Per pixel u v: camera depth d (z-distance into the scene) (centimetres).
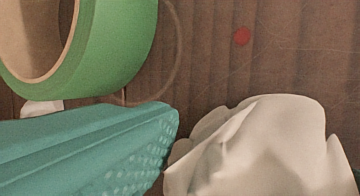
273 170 5.5
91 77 8.5
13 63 10.5
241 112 7.2
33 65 11.2
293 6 7.1
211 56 8.7
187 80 9.4
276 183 5.5
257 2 7.6
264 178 5.7
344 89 6.7
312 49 7.0
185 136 9.8
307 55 7.1
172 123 6.8
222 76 8.6
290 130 6.4
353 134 6.7
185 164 6.9
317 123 6.5
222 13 8.3
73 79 7.9
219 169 5.9
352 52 6.5
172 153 9.5
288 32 7.3
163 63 10.0
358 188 5.0
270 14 7.5
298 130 6.3
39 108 14.3
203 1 8.7
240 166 5.8
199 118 9.3
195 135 9.2
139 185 5.5
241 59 8.2
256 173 5.8
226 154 5.9
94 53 7.6
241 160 5.8
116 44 8.2
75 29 7.4
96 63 8.0
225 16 8.3
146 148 5.0
